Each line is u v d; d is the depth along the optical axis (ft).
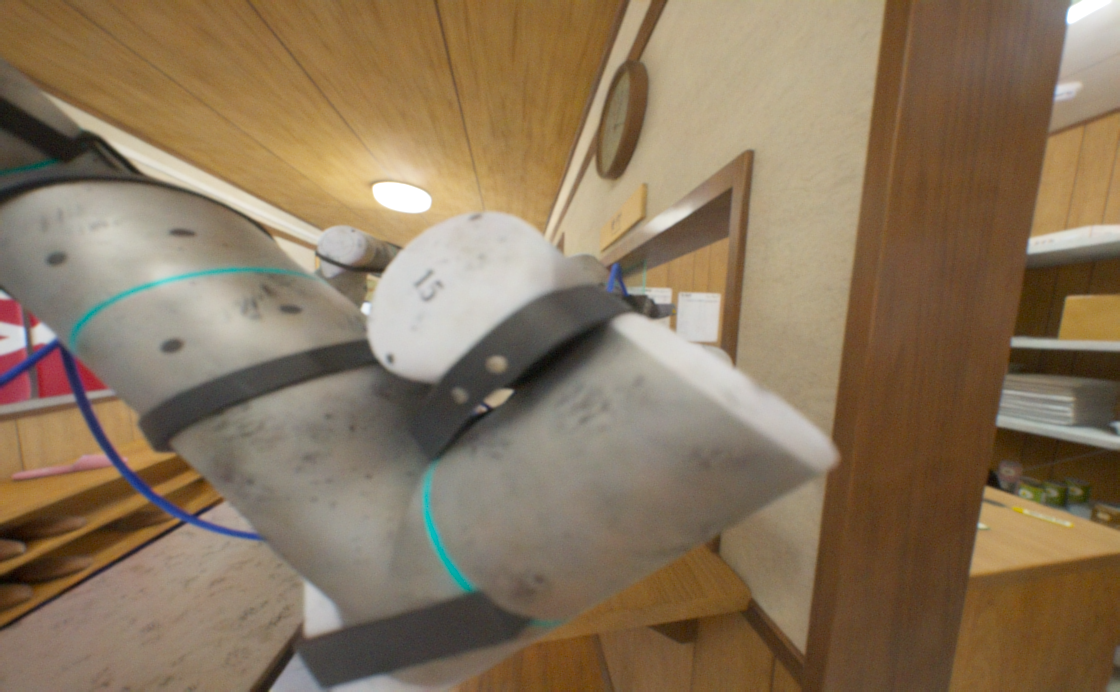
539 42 2.903
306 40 2.921
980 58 0.720
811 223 0.945
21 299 0.413
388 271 0.465
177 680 1.144
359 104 3.760
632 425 0.274
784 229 1.039
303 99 3.691
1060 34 0.751
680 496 0.266
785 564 1.022
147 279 0.400
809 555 0.941
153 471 4.402
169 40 2.944
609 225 2.781
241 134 4.398
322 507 0.360
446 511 0.339
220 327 0.393
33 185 0.422
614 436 0.278
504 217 0.389
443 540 0.327
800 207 0.982
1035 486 3.552
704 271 4.709
